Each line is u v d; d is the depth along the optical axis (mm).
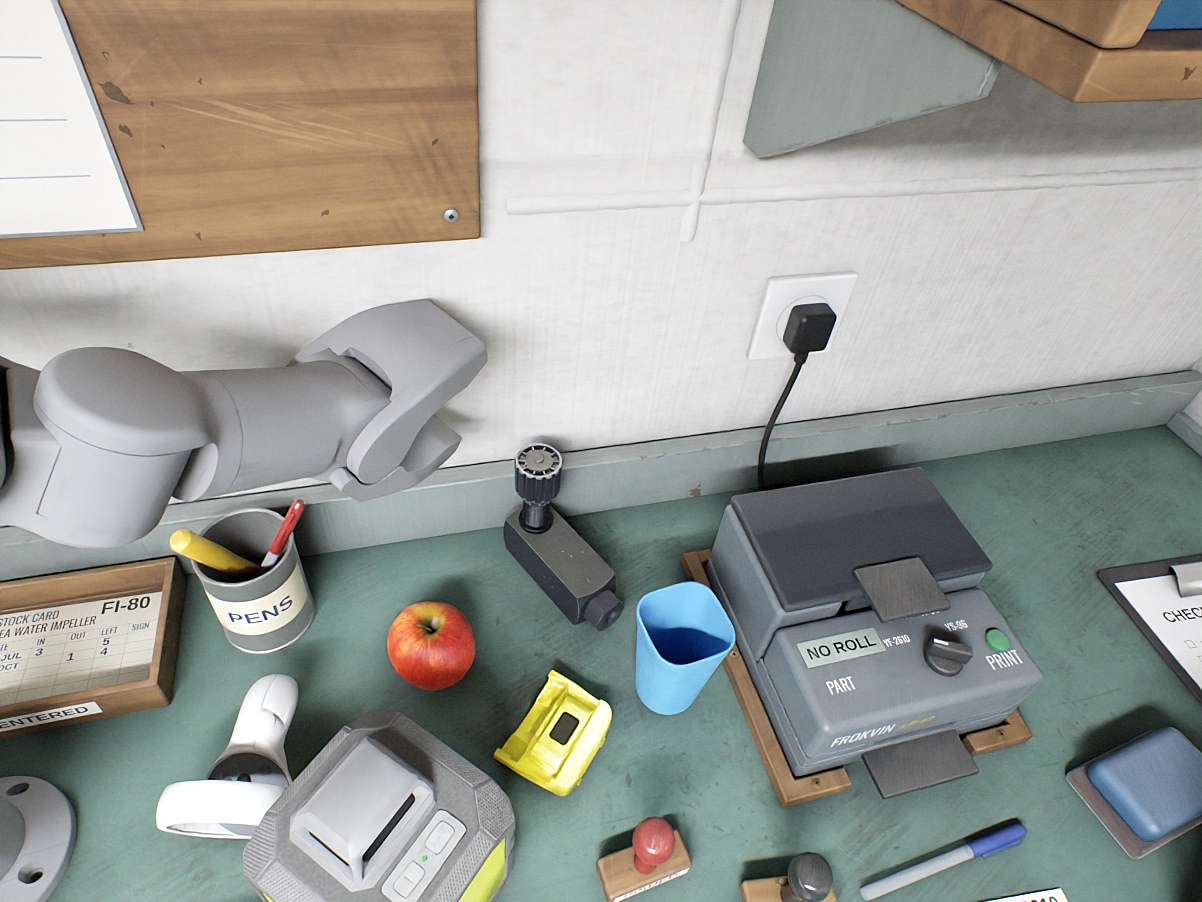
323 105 429
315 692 591
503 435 674
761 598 585
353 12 401
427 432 538
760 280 625
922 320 710
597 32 455
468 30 421
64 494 318
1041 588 722
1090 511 800
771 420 706
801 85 443
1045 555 752
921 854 542
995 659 563
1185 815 544
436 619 584
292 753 556
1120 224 688
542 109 480
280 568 560
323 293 531
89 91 394
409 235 499
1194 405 896
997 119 573
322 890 380
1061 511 797
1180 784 559
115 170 423
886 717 527
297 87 419
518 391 642
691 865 511
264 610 572
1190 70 273
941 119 560
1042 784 586
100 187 427
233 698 582
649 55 473
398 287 543
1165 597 721
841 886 523
